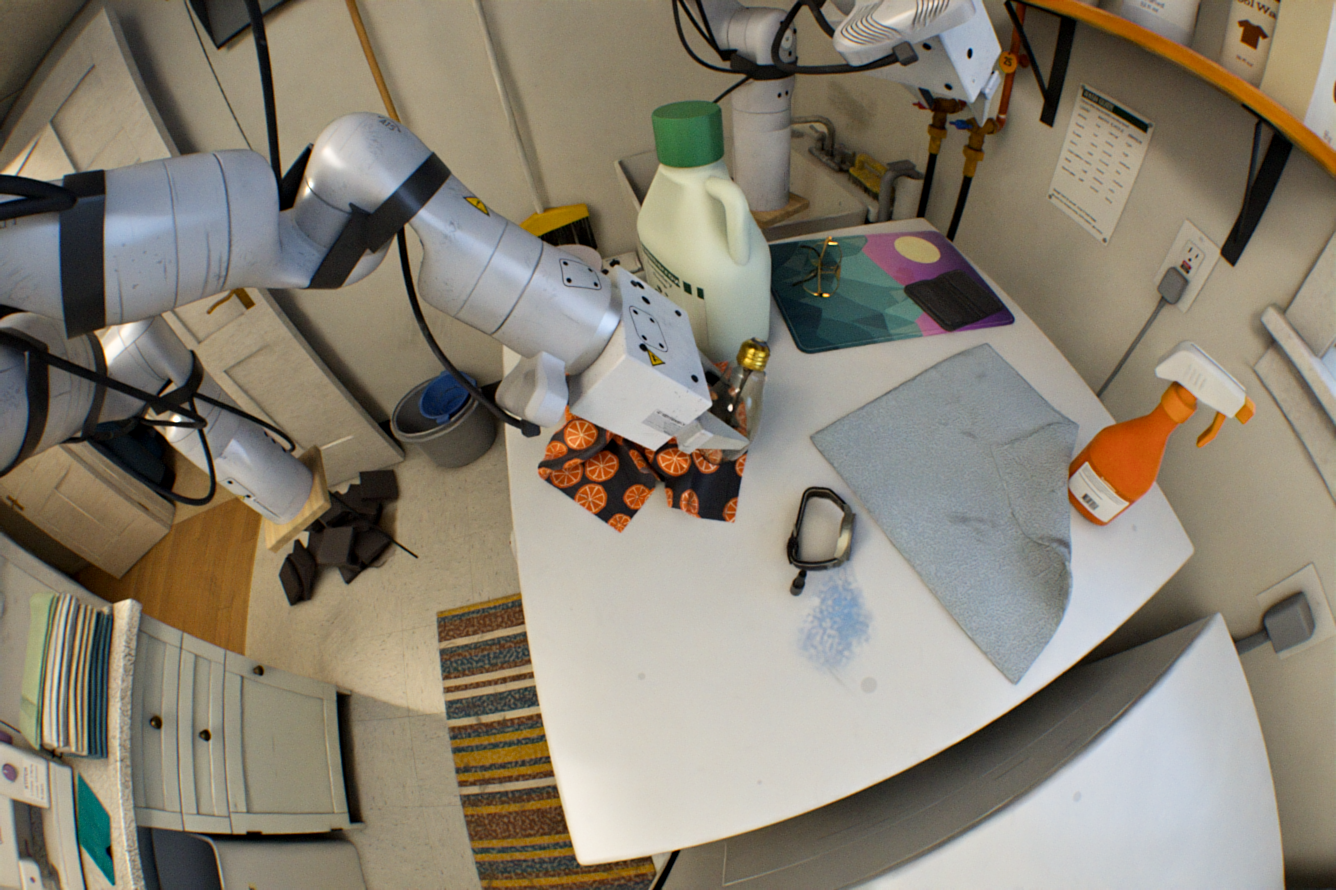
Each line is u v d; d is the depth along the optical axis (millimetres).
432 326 1529
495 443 1777
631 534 435
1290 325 199
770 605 382
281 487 438
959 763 444
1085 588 335
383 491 1633
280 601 1439
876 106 880
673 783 305
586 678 361
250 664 830
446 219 212
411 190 193
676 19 422
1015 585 350
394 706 1205
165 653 563
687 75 1097
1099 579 336
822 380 515
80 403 132
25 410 72
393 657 1304
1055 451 395
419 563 1505
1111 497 332
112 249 73
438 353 317
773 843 434
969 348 522
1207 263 310
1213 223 280
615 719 339
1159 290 390
